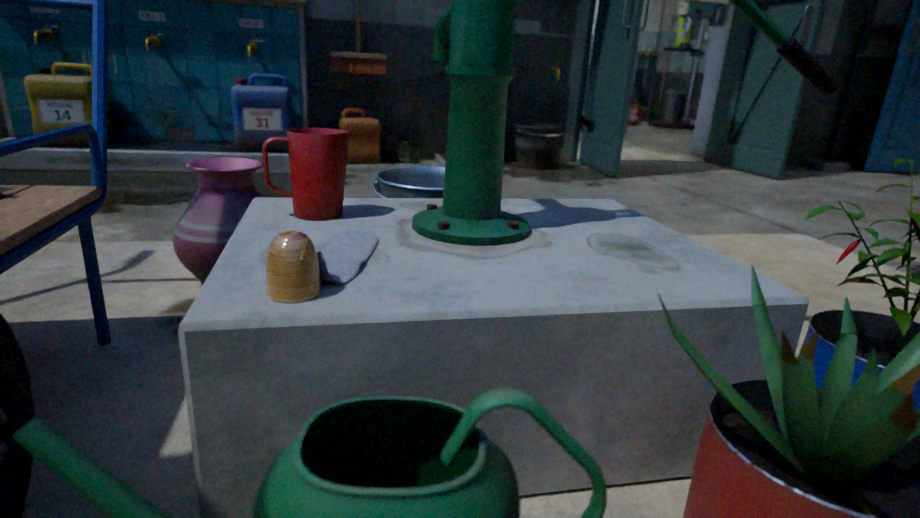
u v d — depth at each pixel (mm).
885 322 966
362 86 3394
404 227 1025
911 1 4007
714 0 6470
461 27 896
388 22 3314
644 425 806
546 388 748
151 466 827
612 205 1292
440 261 858
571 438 499
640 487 840
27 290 1387
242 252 848
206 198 1381
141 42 2905
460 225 968
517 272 830
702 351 784
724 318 774
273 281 676
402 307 688
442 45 1236
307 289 686
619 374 766
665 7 7831
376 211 1123
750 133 3779
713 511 620
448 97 3530
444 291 745
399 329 672
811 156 4249
